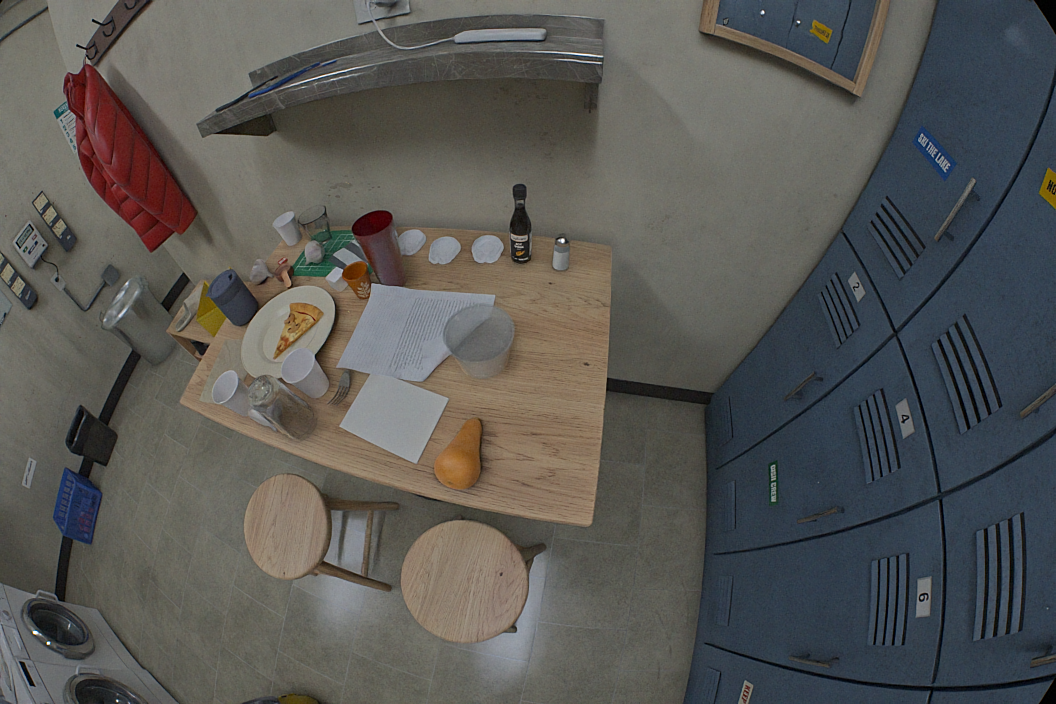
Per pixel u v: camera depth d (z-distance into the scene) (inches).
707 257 30.57
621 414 53.42
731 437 40.63
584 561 41.84
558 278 29.20
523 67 14.12
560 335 26.01
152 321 55.32
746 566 29.09
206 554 39.01
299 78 16.18
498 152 26.27
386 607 38.22
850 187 19.14
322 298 27.89
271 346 26.00
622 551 42.26
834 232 23.24
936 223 10.73
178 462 47.67
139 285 50.39
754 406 36.28
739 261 29.80
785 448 28.37
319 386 22.80
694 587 38.42
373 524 44.70
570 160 25.77
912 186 12.36
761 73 15.39
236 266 45.48
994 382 6.53
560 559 42.15
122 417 52.15
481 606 25.23
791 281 29.61
